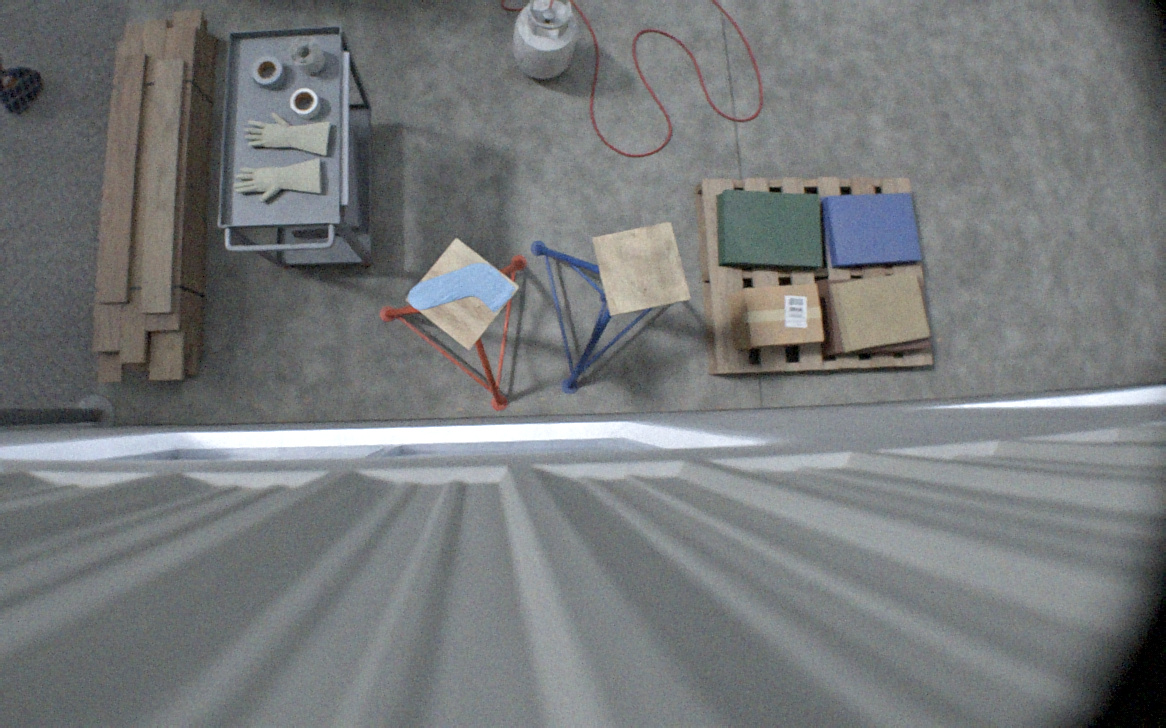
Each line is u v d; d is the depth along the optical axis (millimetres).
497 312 2194
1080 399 2107
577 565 328
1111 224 3227
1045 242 3213
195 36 3111
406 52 3378
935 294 3175
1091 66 3370
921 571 334
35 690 205
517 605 325
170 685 228
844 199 3051
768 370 3002
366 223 3105
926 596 292
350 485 774
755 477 635
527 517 467
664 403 3107
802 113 3318
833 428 1330
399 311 2980
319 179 2404
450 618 308
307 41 2424
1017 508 452
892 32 3389
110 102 3353
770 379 3120
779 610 284
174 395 3127
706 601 317
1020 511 446
